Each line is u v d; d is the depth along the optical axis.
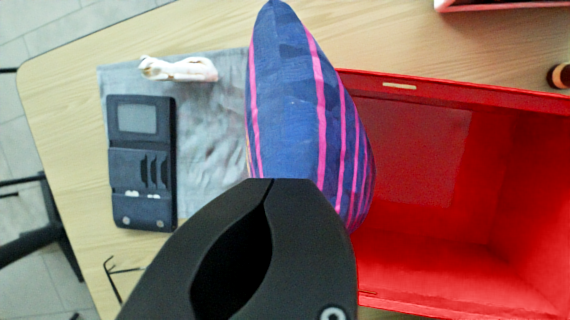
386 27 0.369
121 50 0.421
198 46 0.405
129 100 0.423
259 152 0.184
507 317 0.263
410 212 0.399
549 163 0.299
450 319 0.259
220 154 0.425
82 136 0.453
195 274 0.093
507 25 0.349
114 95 0.425
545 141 0.308
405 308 0.267
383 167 0.394
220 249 0.108
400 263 0.322
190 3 0.397
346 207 0.208
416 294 0.271
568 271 0.256
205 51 0.405
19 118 1.323
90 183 0.464
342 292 0.083
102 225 0.474
